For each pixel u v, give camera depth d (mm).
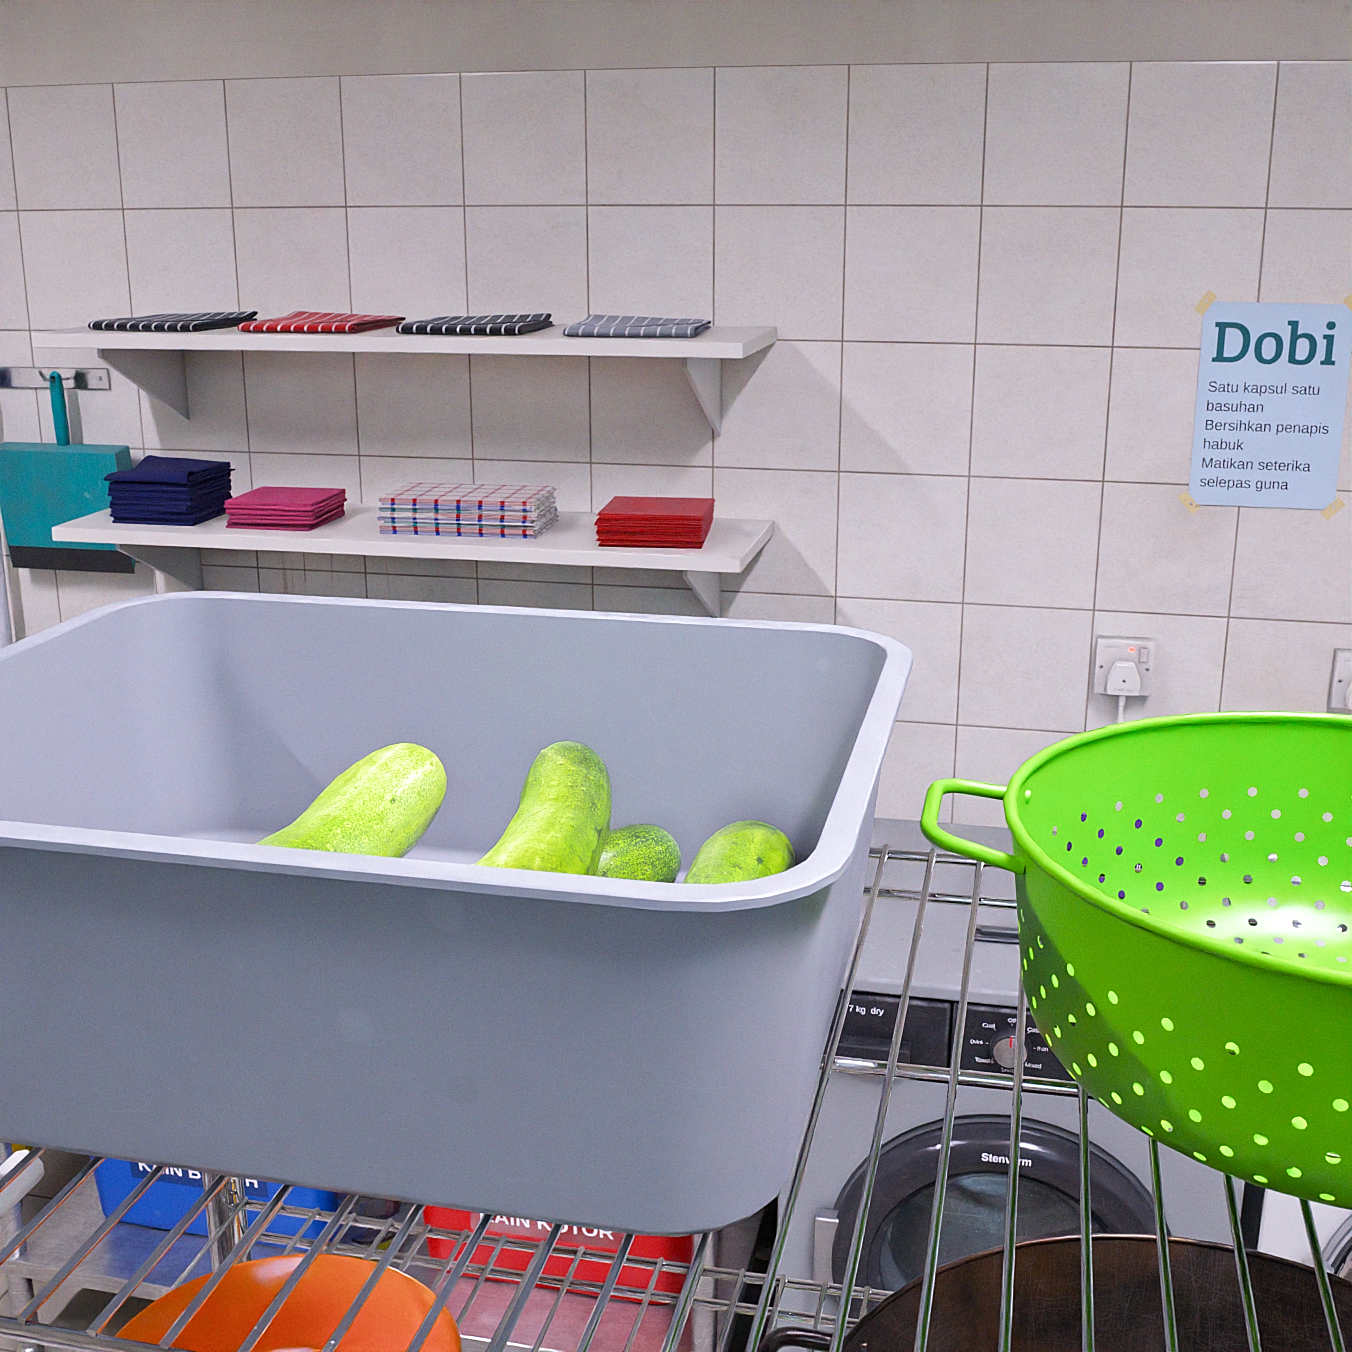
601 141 2457
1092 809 665
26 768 709
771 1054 494
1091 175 2315
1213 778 687
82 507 2758
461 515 2427
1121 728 666
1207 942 472
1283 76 2222
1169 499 2417
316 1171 533
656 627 755
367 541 2411
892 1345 749
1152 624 2474
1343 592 2397
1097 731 659
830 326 2458
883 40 2326
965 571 2517
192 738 815
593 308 2532
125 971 519
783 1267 2227
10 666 700
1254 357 2331
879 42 2328
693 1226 510
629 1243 515
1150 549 2444
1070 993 534
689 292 2492
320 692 800
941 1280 780
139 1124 543
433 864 478
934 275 2403
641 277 2502
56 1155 3177
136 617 791
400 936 489
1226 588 2434
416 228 2559
